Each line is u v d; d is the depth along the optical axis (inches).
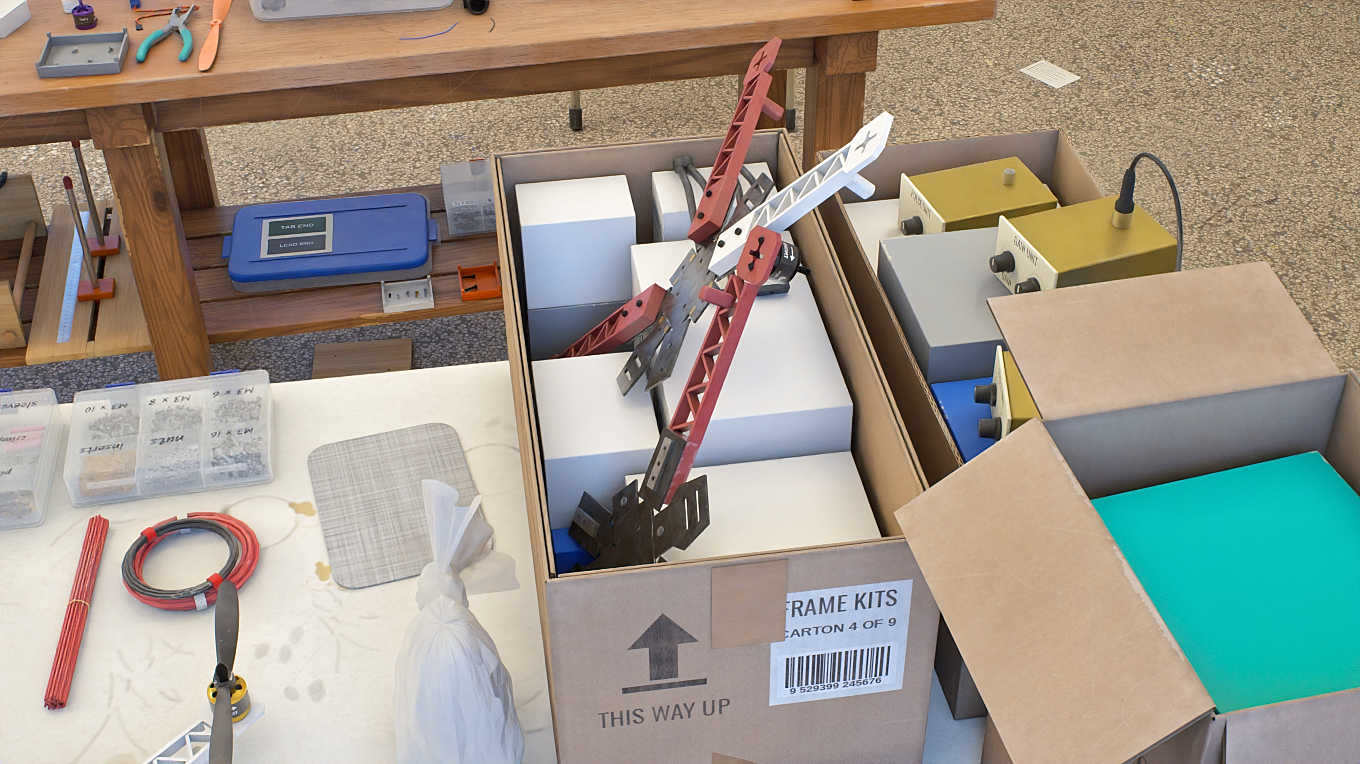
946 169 60.54
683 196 56.71
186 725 50.02
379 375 62.96
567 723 44.48
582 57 87.10
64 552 55.82
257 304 102.09
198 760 47.52
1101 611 36.08
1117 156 131.40
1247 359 41.95
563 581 41.35
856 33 89.99
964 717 49.64
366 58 85.06
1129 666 34.92
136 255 92.27
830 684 45.00
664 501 45.82
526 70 90.75
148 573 55.00
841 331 51.07
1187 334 42.48
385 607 53.66
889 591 43.20
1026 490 39.18
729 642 43.46
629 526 46.83
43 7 90.05
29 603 54.02
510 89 91.26
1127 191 49.75
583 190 57.10
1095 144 132.86
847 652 44.35
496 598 53.90
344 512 57.00
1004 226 50.81
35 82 83.57
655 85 141.32
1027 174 57.71
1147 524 40.28
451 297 102.37
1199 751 34.11
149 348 98.22
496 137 135.03
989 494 39.77
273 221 107.35
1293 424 42.39
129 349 98.02
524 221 55.66
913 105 138.07
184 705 50.62
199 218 109.63
